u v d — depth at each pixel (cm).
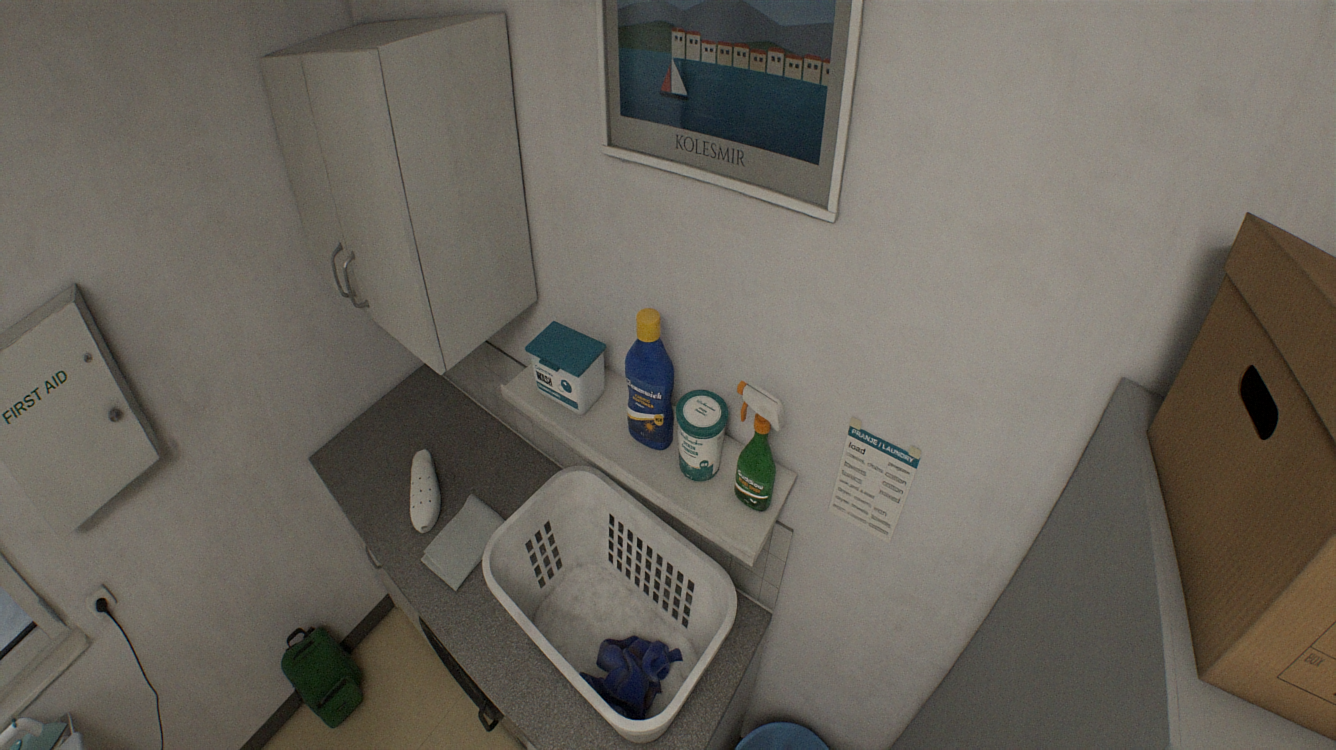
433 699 198.4
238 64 113.2
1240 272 34.9
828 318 87.3
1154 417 48.8
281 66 106.4
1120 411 56.0
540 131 109.9
